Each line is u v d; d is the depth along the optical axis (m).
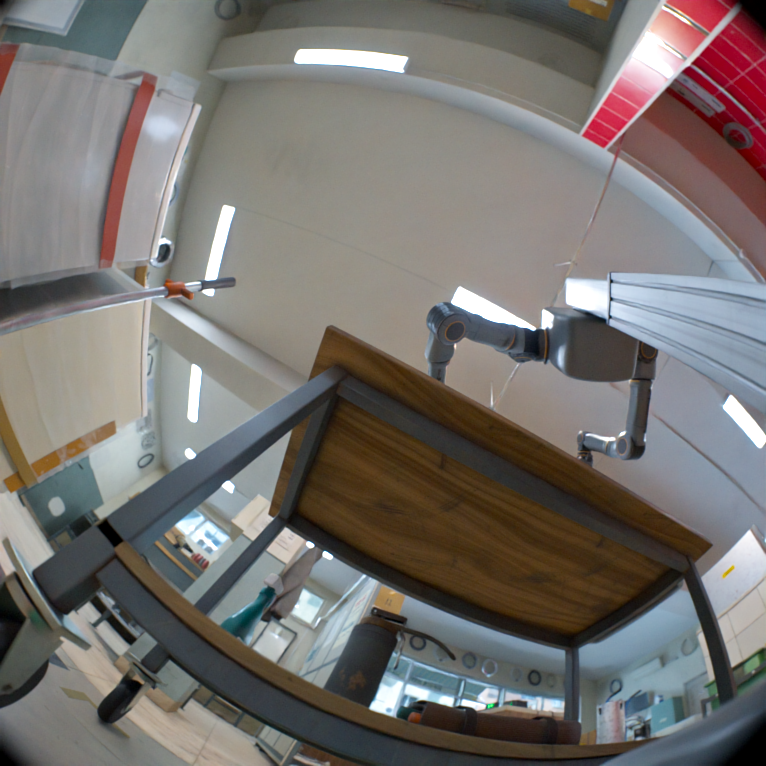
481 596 0.771
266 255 3.421
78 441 0.776
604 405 2.622
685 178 1.331
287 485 0.874
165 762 0.201
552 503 0.556
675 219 1.706
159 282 3.980
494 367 2.944
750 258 1.219
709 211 1.319
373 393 0.651
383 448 0.713
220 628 0.185
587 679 3.977
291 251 3.297
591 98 1.430
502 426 0.599
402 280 2.995
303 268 3.314
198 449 5.142
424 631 4.791
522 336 0.867
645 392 0.759
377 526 0.803
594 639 0.628
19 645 0.068
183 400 4.855
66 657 0.322
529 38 1.603
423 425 0.615
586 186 2.067
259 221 3.311
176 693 0.773
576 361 0.744
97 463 4.036
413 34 1.679
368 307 3.205
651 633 3.060
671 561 0.472
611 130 1.292
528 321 2.690
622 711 0.557
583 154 1.862
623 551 0.568
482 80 1.709
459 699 3.721
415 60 1.799
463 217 2.596
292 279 3.403
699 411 2.163
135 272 3.449
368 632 0.283
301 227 3.166
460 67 1.714
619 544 0.568
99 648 0.768
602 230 2.150
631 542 0.507
